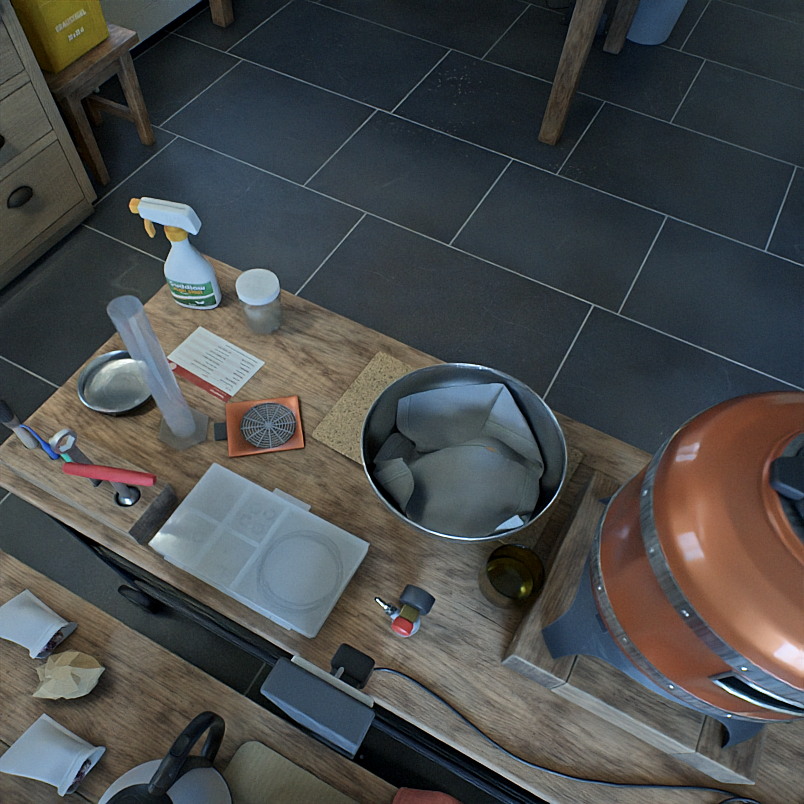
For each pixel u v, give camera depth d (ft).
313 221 8.099
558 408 6.856
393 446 3.217
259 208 8.171
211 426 3.396
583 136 9.216
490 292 7.639
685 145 9.221
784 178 8.953
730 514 1.695
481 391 3.278
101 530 3.082
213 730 2.646
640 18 10.182
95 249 7.691
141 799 2.130
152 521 3.044
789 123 9.602
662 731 2.527
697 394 7.032
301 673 1.862
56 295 7.311
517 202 8.452
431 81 9.716
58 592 3.115
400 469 2.985
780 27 10.967
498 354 7.181
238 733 2.843
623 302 7.661
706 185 8.801
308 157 8.709
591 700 2.613
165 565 3.011
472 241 8.052
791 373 7.238
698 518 1.727
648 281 7.847
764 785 2.664
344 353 3.675
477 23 10.588
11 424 2.859
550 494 2.949
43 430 3.114
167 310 3.772
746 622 1.625
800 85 10.118
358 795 2.745
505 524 2.749
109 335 7.064
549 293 7.674
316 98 9.373
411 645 2.880
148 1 9.253
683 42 10.588
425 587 3.016
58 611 3.070
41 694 2.785
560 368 7.128
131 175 8.374
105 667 2.955
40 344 6.961
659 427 6.795
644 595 1.973
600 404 6.907
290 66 9.741
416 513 2.975
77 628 3.035
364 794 2.748
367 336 3.744
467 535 2.858
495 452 3.051
